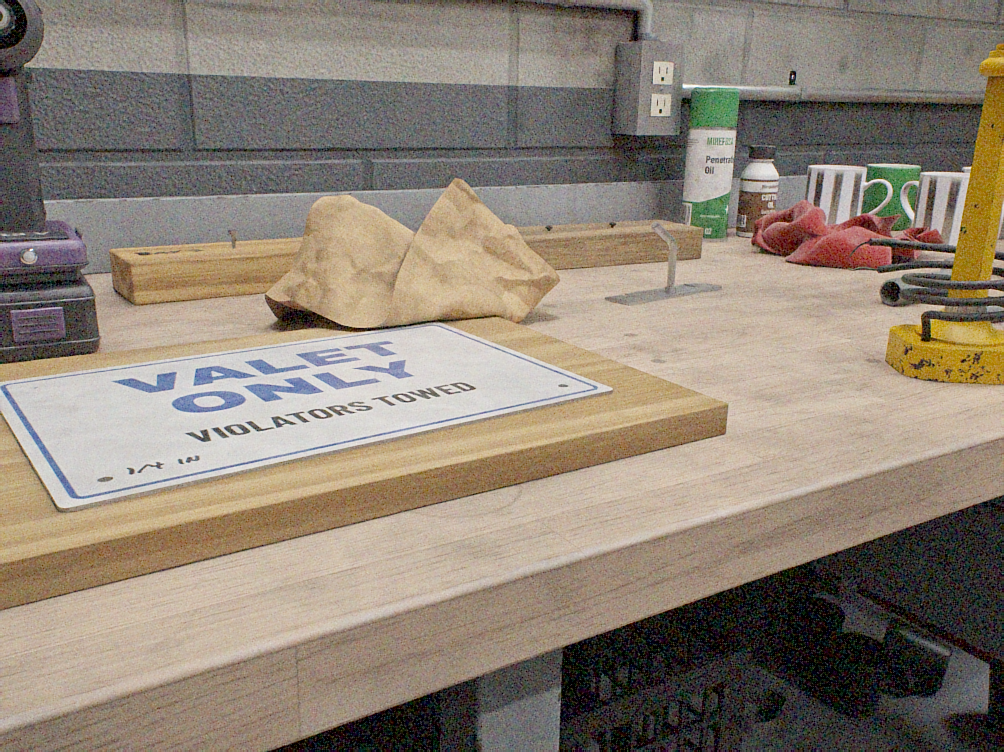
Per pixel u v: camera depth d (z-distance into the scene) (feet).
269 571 1.210
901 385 2.084
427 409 1.639
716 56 4.386
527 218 3.985
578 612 1.301
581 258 3.438
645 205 4.315
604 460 1.593
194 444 1.452
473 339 2.123
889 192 4.287
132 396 1.673
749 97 4.466
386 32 3.503
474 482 1.450
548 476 1.534
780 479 1.545
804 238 3.760
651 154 4.330
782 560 1.523
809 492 1.516
